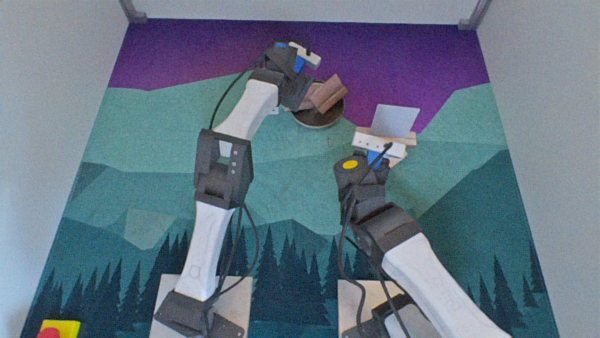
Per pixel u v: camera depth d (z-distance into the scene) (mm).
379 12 1246
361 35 1255
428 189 987
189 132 1070
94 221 943
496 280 876
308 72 1177
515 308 847
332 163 1023
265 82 764
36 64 846
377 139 635
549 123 873
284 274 882
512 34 1041
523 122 977
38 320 833
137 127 1078
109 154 1035
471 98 1130
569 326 791
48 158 894
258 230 933
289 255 903
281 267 890
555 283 838
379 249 523
